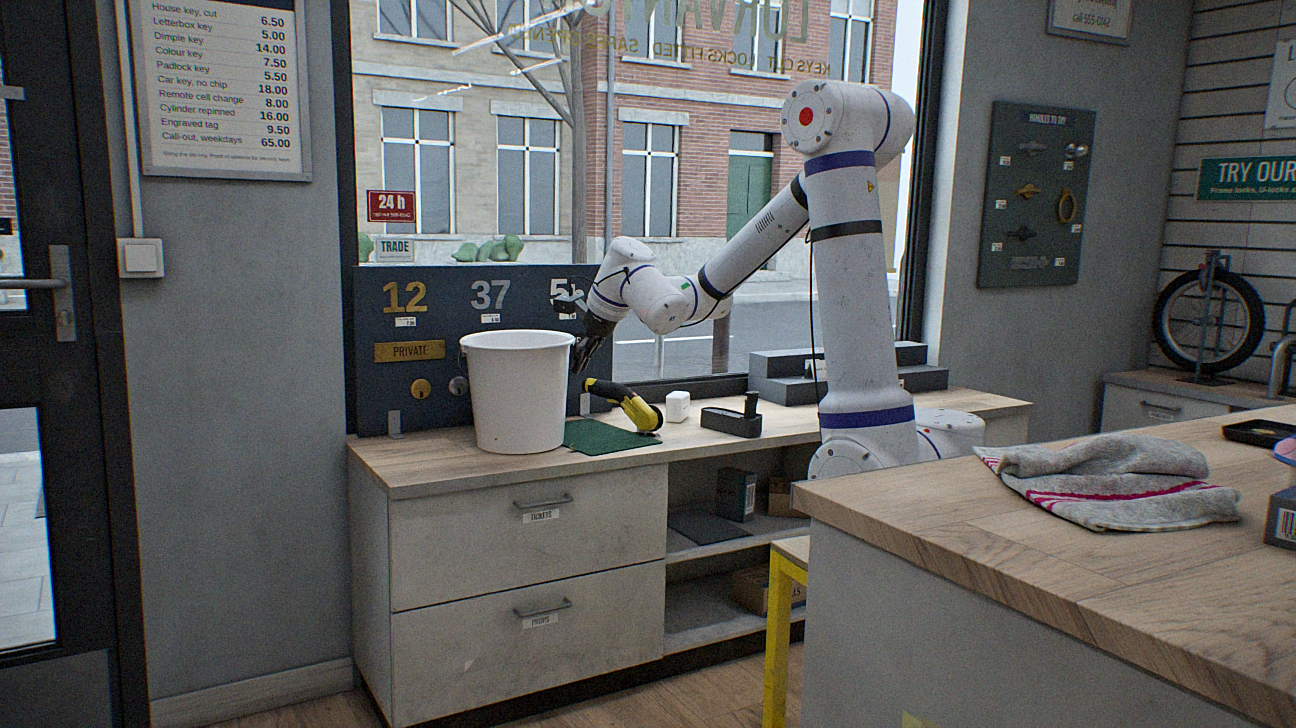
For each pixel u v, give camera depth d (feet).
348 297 7.549
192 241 6.669
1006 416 9.578
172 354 6.722
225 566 7.143
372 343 7.527
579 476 7.121
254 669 7.382
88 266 6.453
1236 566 2.844
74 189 6.305
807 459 9.396
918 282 10.806
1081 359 12.135
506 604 6.980
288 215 6.961
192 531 6.984
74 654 6.763
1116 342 12.454
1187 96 12.213
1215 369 11.533
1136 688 2.423
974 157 10.540
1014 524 3.162
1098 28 11.194
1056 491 3.395
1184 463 3.419
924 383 10.163
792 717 7.518
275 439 7.174
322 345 7.237
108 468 6.638
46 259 6.289
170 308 6.668
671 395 8.432
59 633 6.717
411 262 7.843
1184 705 2.319
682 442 7.722
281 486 7.254
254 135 6.745
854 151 4.952
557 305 6.879
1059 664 2.614
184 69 6.463
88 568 6.715
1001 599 2.753
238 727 7.219
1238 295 11.274
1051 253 11.377
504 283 8.008
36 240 6.245
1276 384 10.664
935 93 10.455
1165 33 11.887
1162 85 12.035
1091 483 3.378
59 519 6.575
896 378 5.052
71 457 6.548
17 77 6.060
